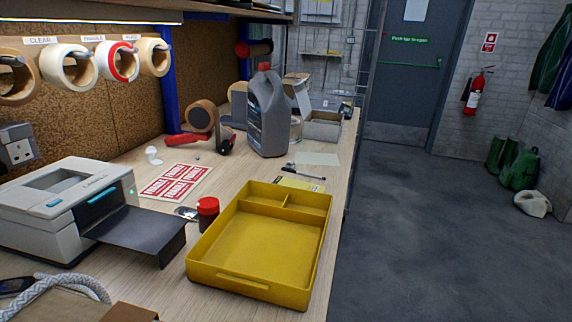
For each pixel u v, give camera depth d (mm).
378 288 1666
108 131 916
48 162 750
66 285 492
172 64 1079
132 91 984
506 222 2335
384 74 3506
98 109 868
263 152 1000
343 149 1130
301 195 736
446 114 3334
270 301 483
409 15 3220
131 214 604
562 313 1585
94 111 856
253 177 886
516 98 3093
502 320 1524
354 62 3369
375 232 2124
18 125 633
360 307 1546
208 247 585
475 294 1667
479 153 3406
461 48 3045
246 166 950
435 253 1958
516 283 1760
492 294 1674
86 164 640
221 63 1552
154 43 868
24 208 488
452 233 2166
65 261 517
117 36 845
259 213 702
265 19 1621
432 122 3551
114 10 674
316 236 644
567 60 2393
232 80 1715
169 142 1035
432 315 1527
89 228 563
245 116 1237
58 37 686
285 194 747
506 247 2057
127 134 994
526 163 2671
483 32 2942
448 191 2739
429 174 3044
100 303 306
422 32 3235
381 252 1937
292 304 472
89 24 797
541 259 1965
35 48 643
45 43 661
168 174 865
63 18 567
